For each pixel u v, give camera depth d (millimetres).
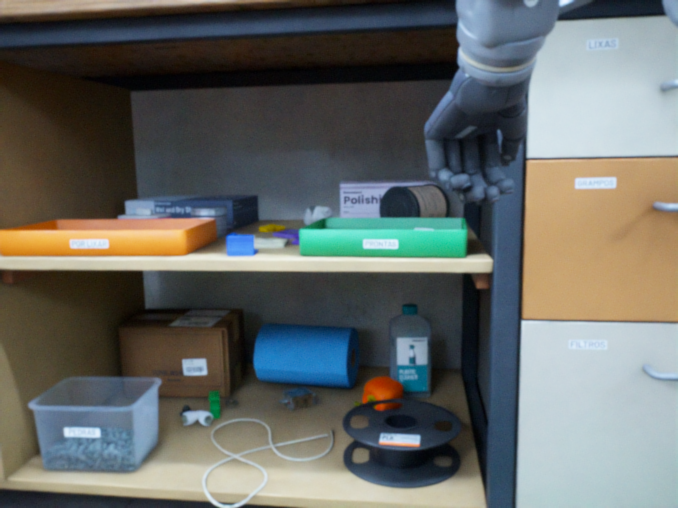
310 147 1497
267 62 1279
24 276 1027
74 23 858
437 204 1109
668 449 828
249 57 1211
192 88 1442
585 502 857
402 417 1072
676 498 838
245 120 1509
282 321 1579
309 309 1563
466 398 1350
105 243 930
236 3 787
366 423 1192
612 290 806
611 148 778
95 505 1216
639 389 821
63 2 818
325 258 877
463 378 1448
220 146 1528
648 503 844
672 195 776
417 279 1511
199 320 1358
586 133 779
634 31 753
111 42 861
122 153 1401
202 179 1548
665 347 808
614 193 786
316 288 1552
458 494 937
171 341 1316
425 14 790
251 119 1506
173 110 1531
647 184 779
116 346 1376
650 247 790
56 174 1147
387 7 796
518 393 862
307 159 1502
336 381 1330
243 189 1537
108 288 1340
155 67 1317
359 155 1483
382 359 1557
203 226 1006
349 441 1118
